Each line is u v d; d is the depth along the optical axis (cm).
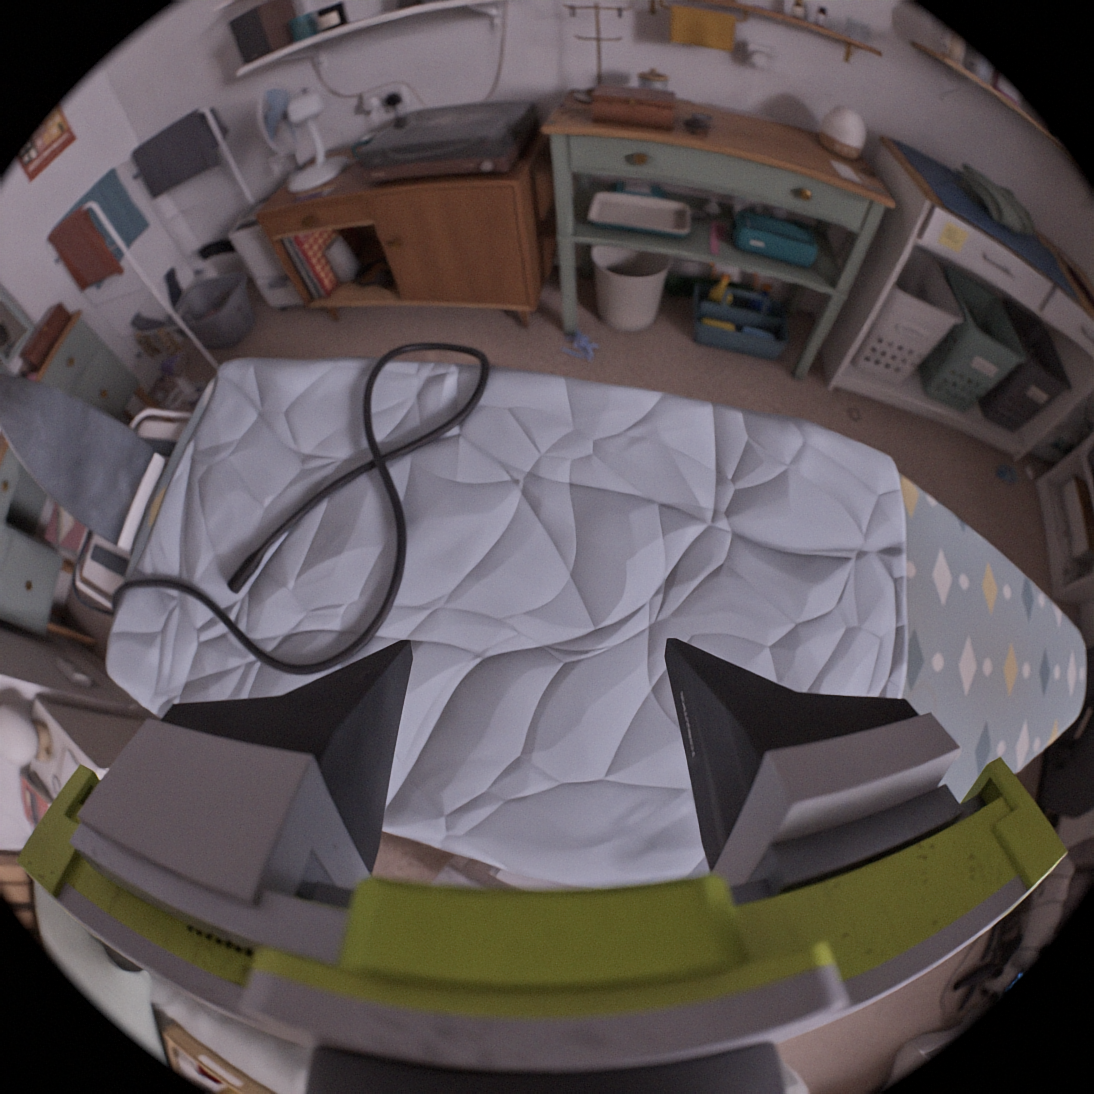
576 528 36.0
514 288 135.2
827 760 5.9
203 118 90.7
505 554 35.6
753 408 140.5
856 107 72.1
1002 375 99.9
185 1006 38.3
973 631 29.9
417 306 166.9
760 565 33.9
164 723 6.1
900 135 72.7
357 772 7.8
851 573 32.9
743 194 88.8
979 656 29.0
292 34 62.0
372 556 36.3
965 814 5.2
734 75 79.6
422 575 35.5
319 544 37.0
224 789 5.2
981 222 58.4
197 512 39.4
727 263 110.2
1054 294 58.9
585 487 37.1
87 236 77.9
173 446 45.7
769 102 84.3
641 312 144.6
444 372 41.4
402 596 35.0
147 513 40.3
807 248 101.2
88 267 92.5
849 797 5.3
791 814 5.3
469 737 31.1
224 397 44.4
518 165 101.5
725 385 144.2
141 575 37.4
